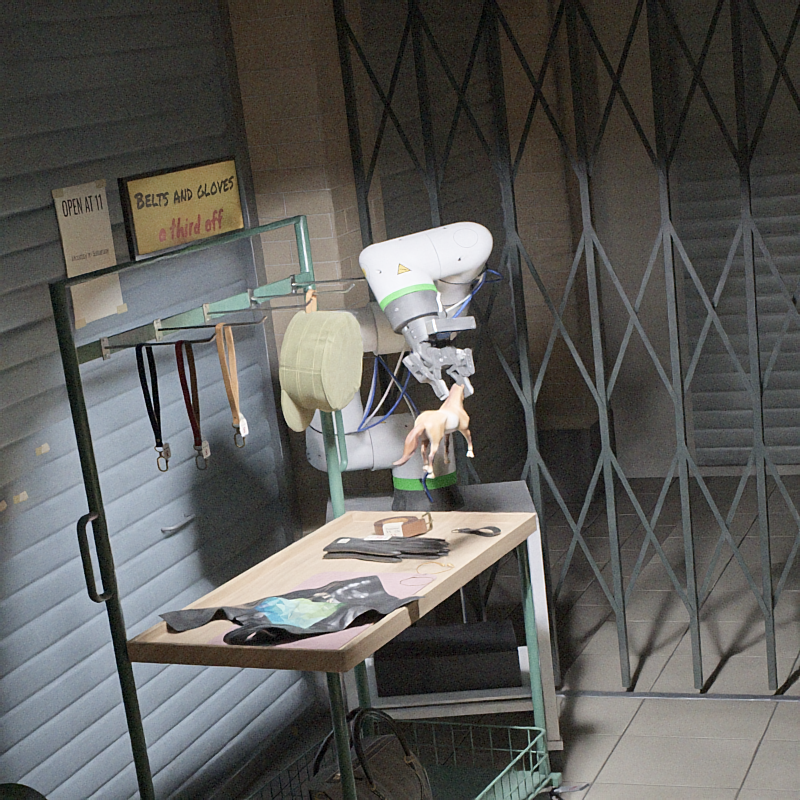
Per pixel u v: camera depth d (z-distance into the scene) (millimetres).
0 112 3549
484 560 3648
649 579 5870
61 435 3764
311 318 3593
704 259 6757
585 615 5586
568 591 5837
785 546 6063
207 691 4388
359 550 3734
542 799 4082
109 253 3932
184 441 4271
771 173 6577
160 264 4156
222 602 3561
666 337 6928
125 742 4020
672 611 5537
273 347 4669
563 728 4719
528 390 4681
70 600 3809
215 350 4426
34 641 3672
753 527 6319
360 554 3743
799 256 6638
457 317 3902
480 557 3630
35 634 3676
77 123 3822
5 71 3565
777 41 6409
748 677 4933
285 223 3780
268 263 4616
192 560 4313
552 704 4389
